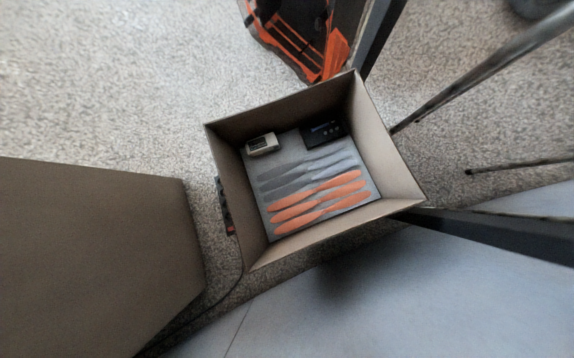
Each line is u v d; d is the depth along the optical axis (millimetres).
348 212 385
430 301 265
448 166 568
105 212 368
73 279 311
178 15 713
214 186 574
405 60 656
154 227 431
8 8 698
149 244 407
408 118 333
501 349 206
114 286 341
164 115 632
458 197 547
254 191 400
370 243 508
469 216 264
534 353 202
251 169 412
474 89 620
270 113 335
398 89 633
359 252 478
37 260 295
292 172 408
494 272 288
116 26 699
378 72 651
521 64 629
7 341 268
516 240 215
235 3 724
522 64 629
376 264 391
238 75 664
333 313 305
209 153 600
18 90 646
